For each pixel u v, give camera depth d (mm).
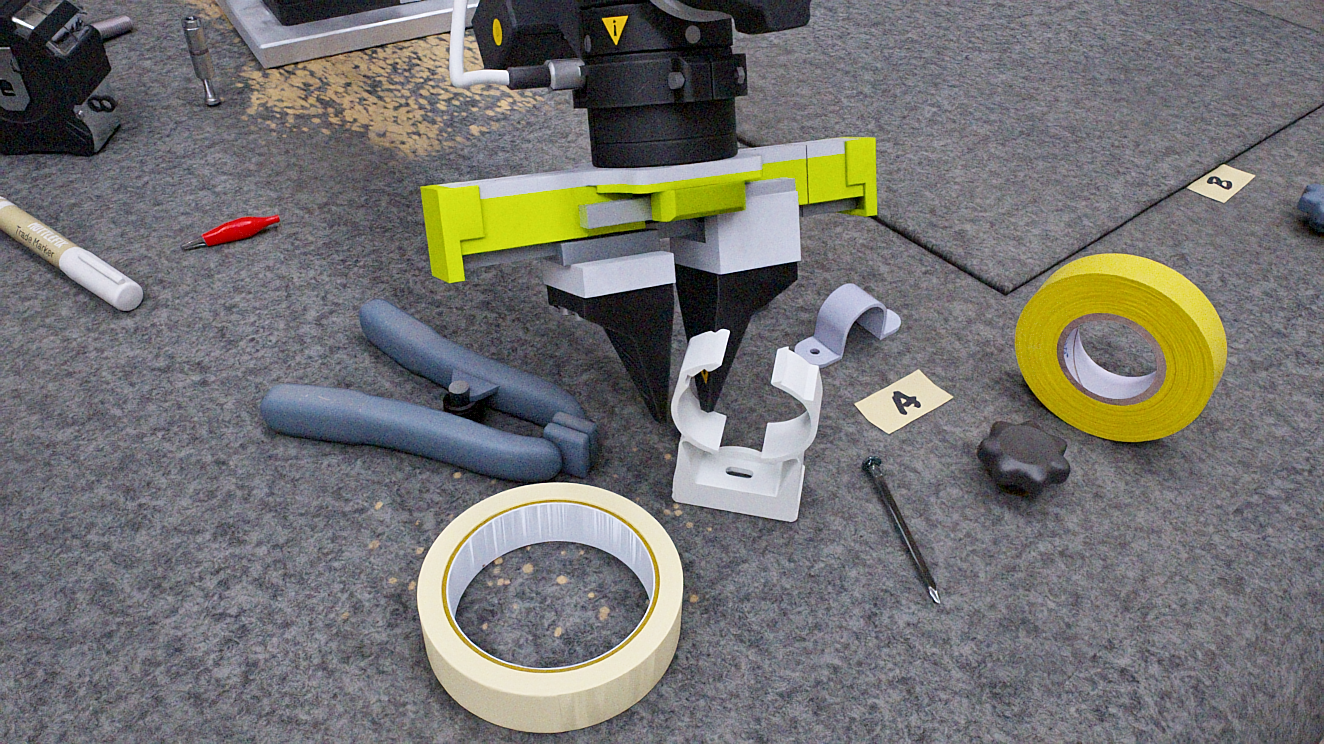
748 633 415
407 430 467
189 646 403
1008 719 390
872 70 780
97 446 479
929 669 405
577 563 438
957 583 436
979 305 579
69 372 516
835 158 439
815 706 392
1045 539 456
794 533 454
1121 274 455
